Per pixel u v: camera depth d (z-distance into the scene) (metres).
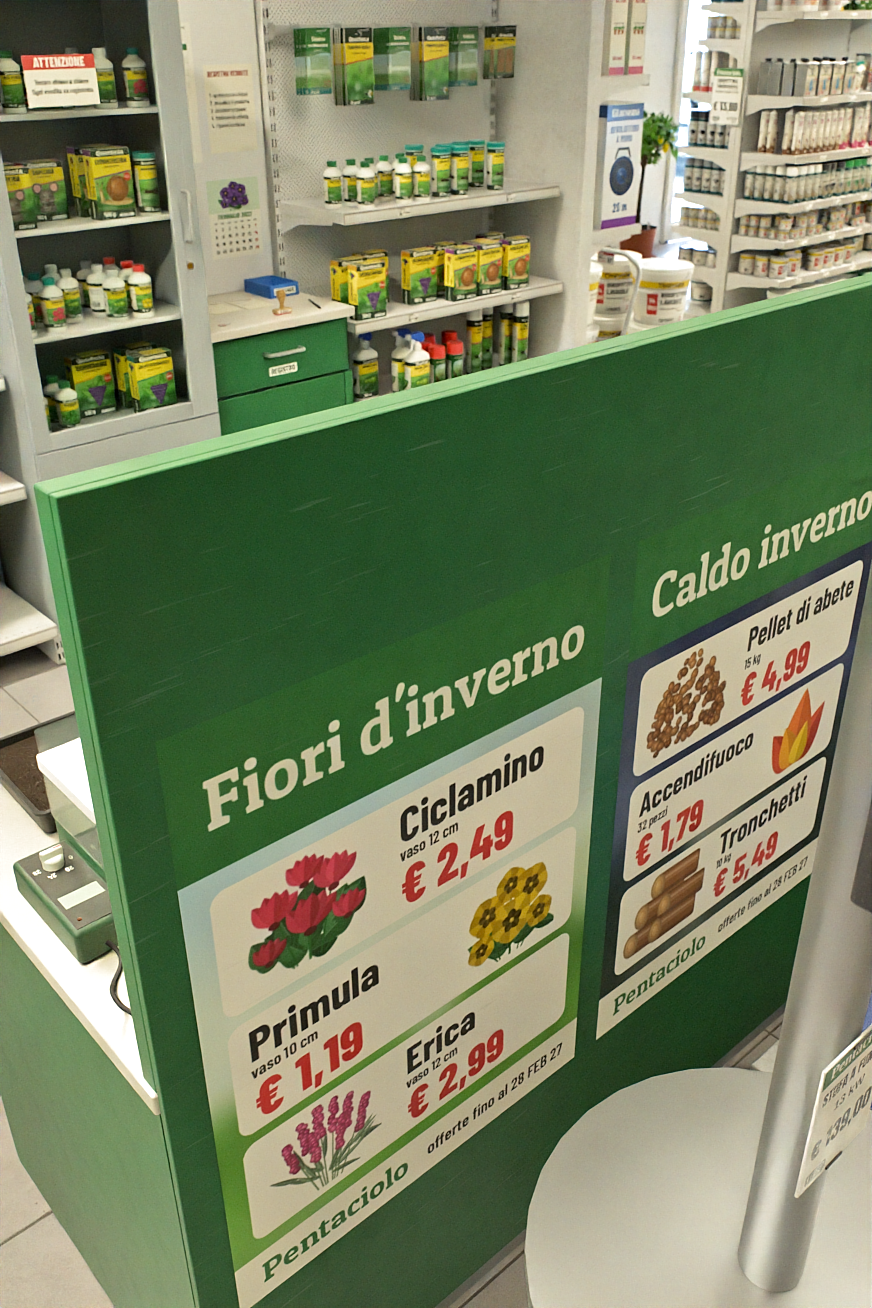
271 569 1.023
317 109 4.104
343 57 3.946
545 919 1.555
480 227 4.806
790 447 1.538
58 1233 1.971
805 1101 0.932
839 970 0.861
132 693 0.971
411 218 4.552
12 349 3.213
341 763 1.174
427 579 1.161
